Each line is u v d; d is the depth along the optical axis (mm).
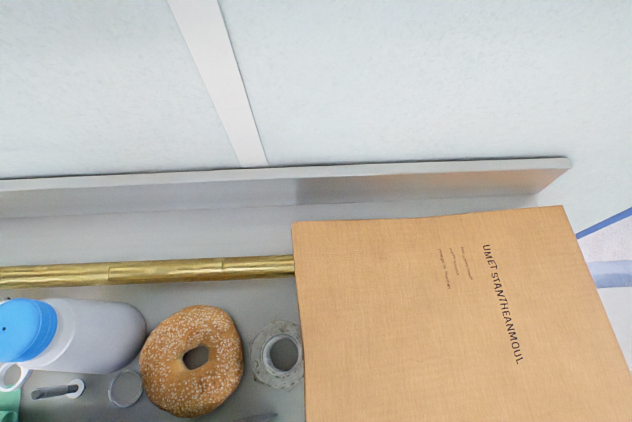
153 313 301
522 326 295
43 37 169
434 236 328
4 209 317
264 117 238
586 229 526
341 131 258
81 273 290
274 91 215
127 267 295
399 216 342
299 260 288
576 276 314
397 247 318
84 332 225
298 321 300
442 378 277
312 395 249
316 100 225
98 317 242
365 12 167
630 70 211
